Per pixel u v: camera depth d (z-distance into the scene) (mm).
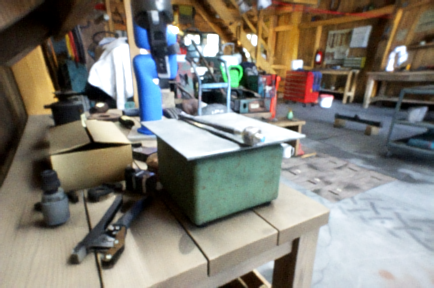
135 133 1086
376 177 2775
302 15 8578
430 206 2274
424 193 2479
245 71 4739
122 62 3256
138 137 1038
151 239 481
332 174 2820
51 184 484
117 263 426
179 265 423
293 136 525
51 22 800
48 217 498
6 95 1155
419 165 3108
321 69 7670
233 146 460
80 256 425
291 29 8909
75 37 839
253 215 558
